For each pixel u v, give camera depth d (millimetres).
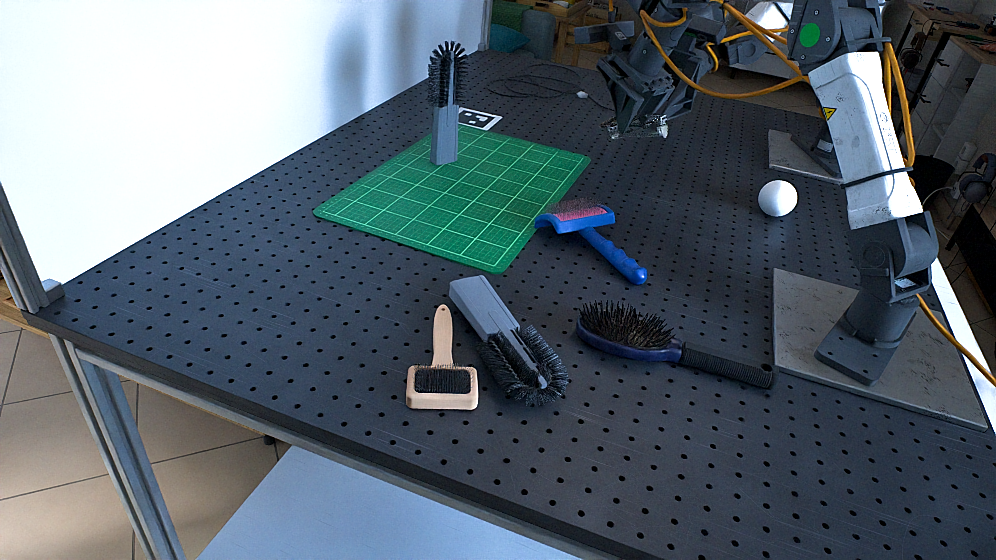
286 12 911
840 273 885
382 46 1203
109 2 642
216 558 1006
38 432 1439
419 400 580
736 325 753
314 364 624
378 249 811
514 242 856
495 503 524
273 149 975
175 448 1446
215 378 594
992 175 2419
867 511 542
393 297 729
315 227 841
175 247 768
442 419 581
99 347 624
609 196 1014
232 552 1018
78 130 651
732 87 4553
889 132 678
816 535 516
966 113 2918
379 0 1144
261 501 1102
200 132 818
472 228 876
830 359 686
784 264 889
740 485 552
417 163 1036
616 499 530
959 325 810
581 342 696
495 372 611
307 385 599
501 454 554
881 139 673
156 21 704
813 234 978
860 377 670
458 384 599
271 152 972
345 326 677
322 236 824
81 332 626
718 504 533
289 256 777
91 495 1321
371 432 560
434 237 845
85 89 645
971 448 619
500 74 1519
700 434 599
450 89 975
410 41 1306
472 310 679
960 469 594
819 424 626
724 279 838
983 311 2323
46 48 594
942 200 3036
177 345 625
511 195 974
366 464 585
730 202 1044
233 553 1017
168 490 1353
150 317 656
